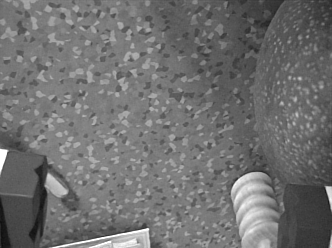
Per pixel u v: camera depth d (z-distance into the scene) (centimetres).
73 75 24.3
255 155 28.9
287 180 19.7
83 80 24.5
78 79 24.5
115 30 23.3
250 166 29.3
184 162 28.4
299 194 15.9
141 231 30.4
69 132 26.1
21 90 24.4
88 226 30.1
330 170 17.7
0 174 15.2
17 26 22.5
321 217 15.3
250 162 29.1
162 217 30.6
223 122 27.2
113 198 29.2
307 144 17.8
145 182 28.8
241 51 24.9
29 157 15.9
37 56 23.5
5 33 22.6
